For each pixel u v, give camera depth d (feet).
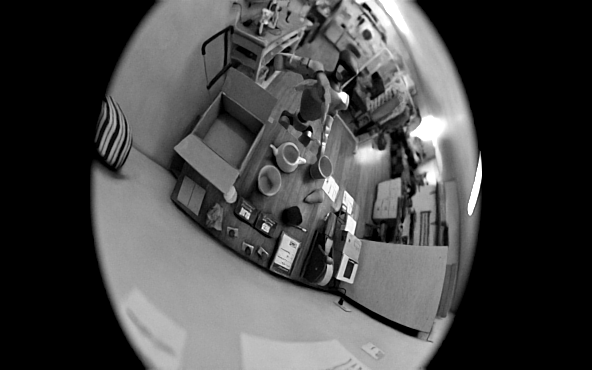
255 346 0.436
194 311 0.390
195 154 1.121
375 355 0.420
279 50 3.509
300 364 0.401
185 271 0.597
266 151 1.997
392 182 7.090
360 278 2.051
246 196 1.802
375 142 9.504
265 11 1.652
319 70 1.184
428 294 0.551
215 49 2.176
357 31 6.840
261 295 1.072
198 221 1.463
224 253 1.452
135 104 0.667
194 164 1.065
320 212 2.318
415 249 1.156
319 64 1.193
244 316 0.646
